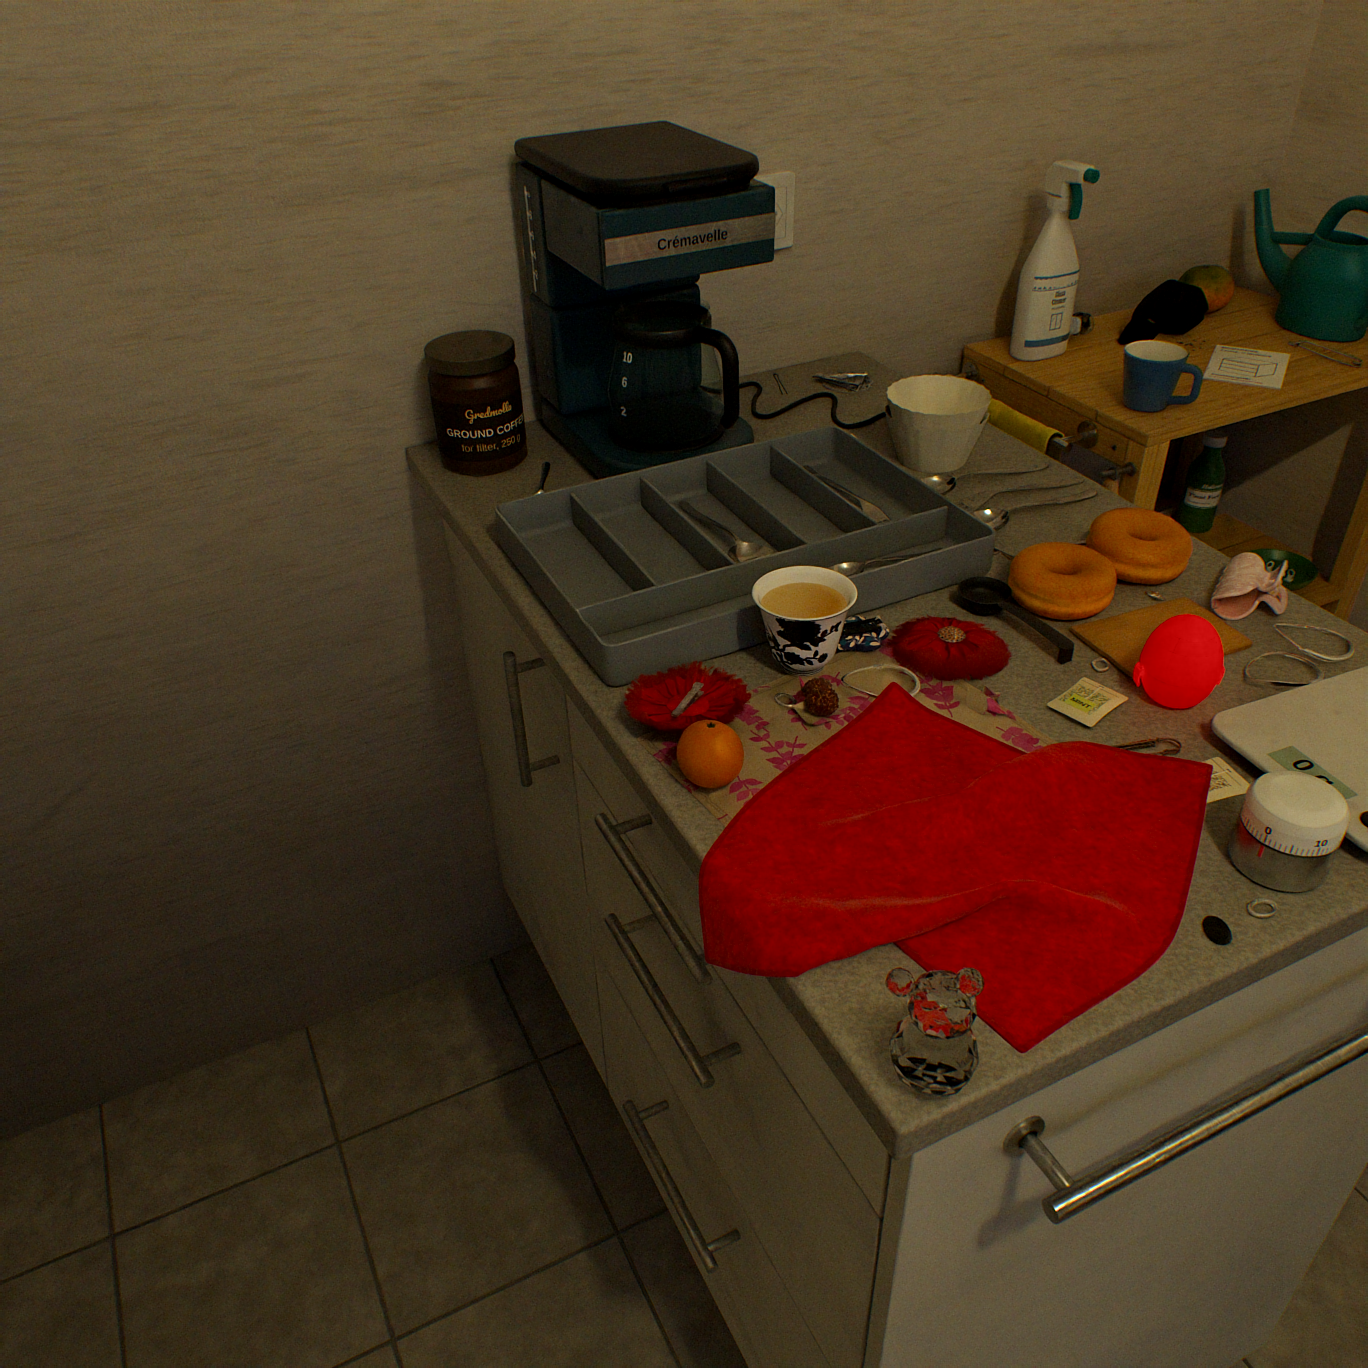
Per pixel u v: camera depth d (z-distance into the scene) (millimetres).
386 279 1275
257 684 1463
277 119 1149
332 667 1497
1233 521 1961
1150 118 1617
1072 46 1502
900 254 1552
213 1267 1503
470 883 1804
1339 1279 1451
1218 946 733
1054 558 1061
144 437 1249
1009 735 909
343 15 1128
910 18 1385
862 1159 775
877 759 886
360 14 1134
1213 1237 1065
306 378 1292
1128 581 1077
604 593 1092
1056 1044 677
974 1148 733
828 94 1389
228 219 1176
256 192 1174
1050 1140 781
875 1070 667
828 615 921
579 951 1436
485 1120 1666
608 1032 1415
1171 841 807
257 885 1625
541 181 1181
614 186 1066
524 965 1894
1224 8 1576
